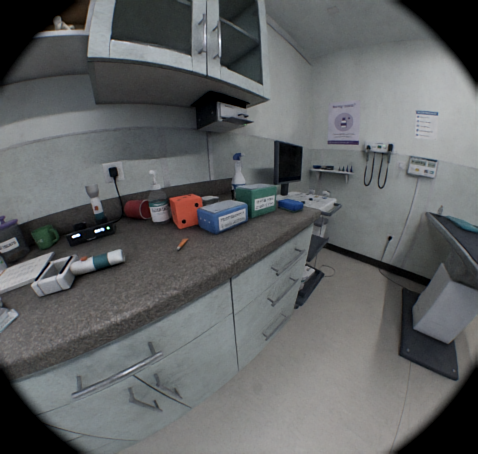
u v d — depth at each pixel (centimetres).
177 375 31.6
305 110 138.0
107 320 15.9
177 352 29.3
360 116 114.9
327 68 115.3
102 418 16.6
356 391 48.2
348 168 143.9
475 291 32.2
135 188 61.7
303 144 151.3
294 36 90.7
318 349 77.6
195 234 42.0
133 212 52.3
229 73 43.0
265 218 52.2
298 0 49.4
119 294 20.7
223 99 58.1
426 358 43.7
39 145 29.8
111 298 19.6
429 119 67.7
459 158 57.7
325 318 98.7
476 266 23.1
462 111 41.6
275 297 58.6
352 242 162.4
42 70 18.0
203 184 83.9
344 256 171.7
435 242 89.7
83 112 37.3
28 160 28.2
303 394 54.4
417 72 56.8
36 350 8.4
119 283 23.1
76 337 12.5
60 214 40.9
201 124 64.7
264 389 59.8
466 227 47.2
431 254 93.9
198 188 82.5
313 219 55.9
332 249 185.4
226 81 43.6
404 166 99.4
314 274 126.3
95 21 13.0
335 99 125.8
